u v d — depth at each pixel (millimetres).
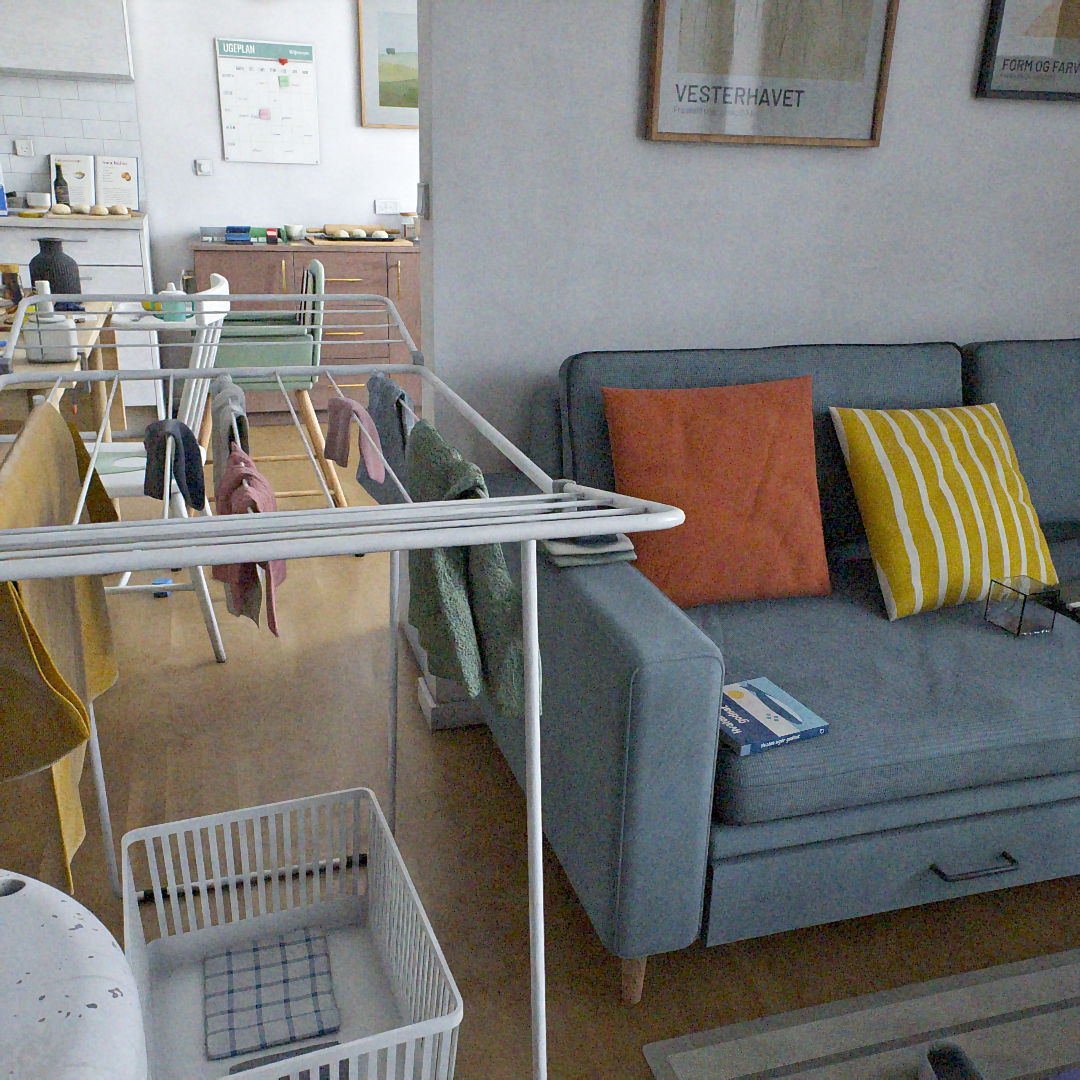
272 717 2357
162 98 4676
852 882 1574
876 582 2038
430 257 2015
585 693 1478
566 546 1617
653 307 2163
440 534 635
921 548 1895
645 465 1839
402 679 2545
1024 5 2169
